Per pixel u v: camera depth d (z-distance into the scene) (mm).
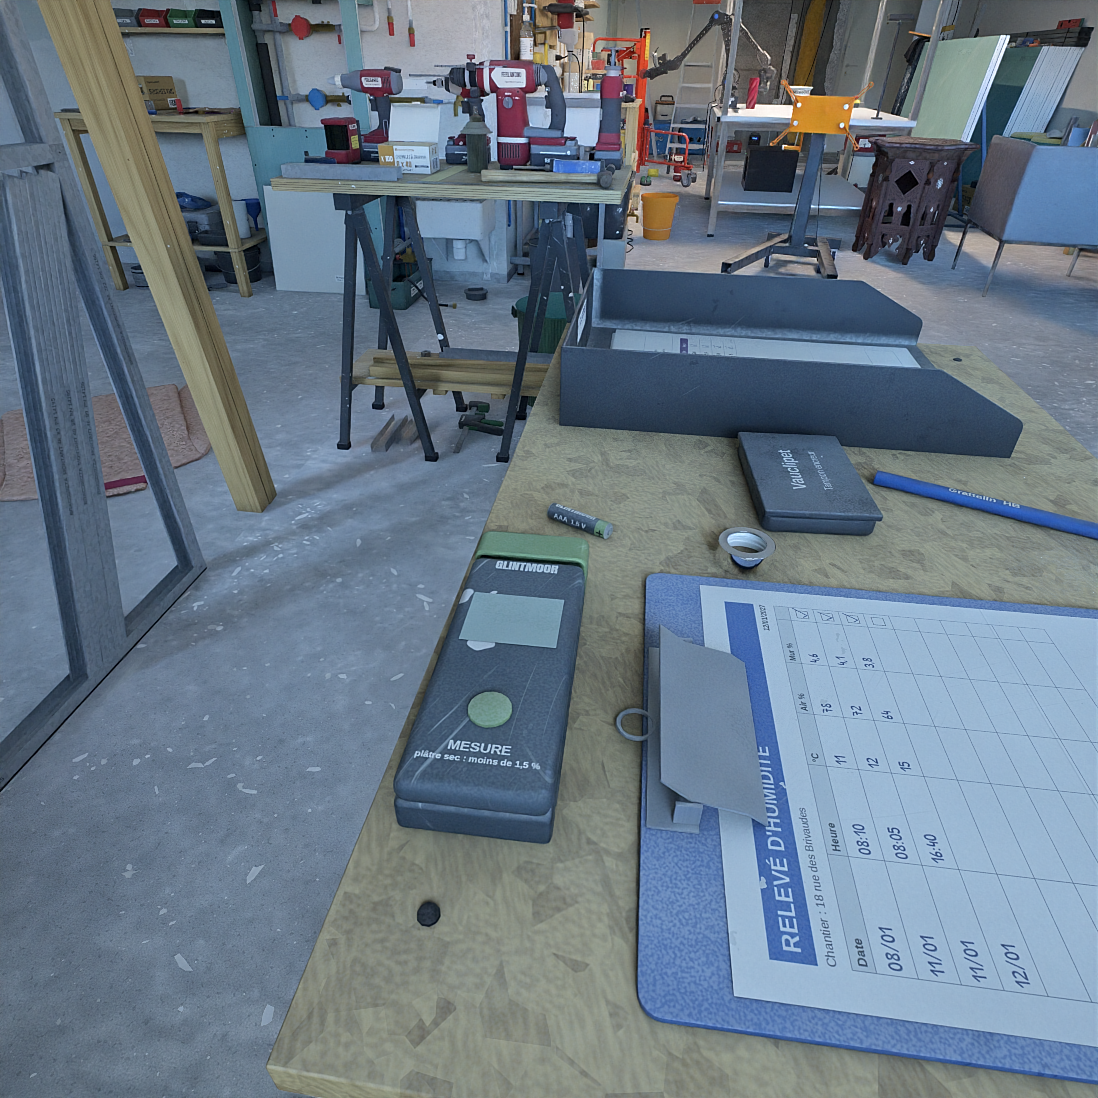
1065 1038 208
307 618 1545
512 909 241
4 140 4104
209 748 1251
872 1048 206
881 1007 214
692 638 352
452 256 3854
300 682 1387
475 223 3415
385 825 267
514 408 2052
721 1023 211
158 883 1046
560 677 294
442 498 1978
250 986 931
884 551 423
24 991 923
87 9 1187
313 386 2640
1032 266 4435
